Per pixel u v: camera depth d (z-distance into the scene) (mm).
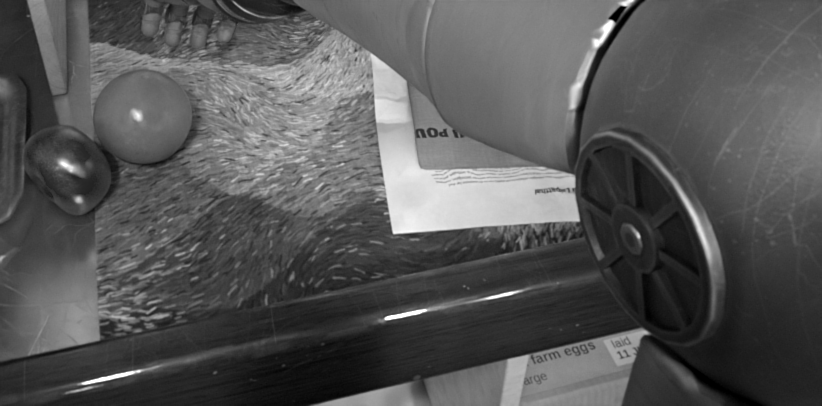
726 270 158
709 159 159
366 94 814
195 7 919
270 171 743
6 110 803
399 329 596
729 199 156
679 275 168
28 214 712
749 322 158
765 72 157
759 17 163
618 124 179
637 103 175
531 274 615
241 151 761
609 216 184
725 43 164
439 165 740
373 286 609
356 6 352
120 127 703
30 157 680
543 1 229
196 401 590
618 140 174
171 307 643
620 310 648
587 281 617
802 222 149
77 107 807
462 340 622
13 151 739
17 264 675
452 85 261
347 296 603
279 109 801
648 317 181
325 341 585
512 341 638
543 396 855
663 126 167
